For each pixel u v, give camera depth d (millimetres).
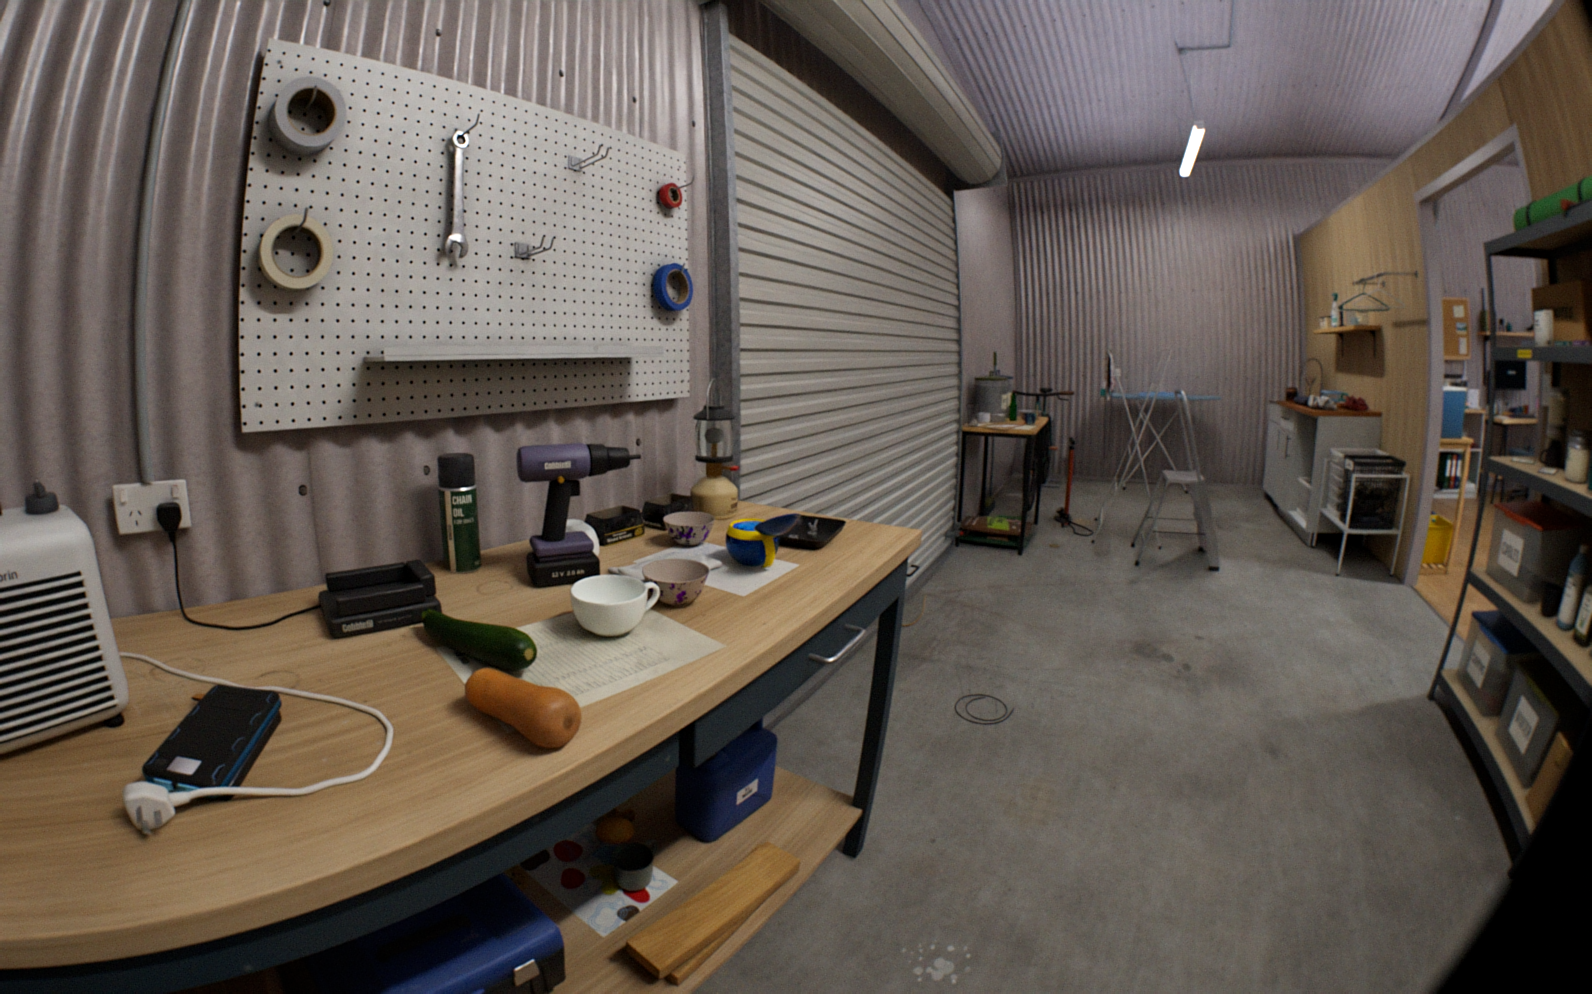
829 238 1991
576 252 1179
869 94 2439
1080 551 2993
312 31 784
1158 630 1863
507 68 1081
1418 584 1156
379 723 478
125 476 611
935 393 2950
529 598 823
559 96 1184
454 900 689
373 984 479
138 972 156
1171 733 1205
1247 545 2455
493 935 624
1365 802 461
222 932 207
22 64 438
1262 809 713
